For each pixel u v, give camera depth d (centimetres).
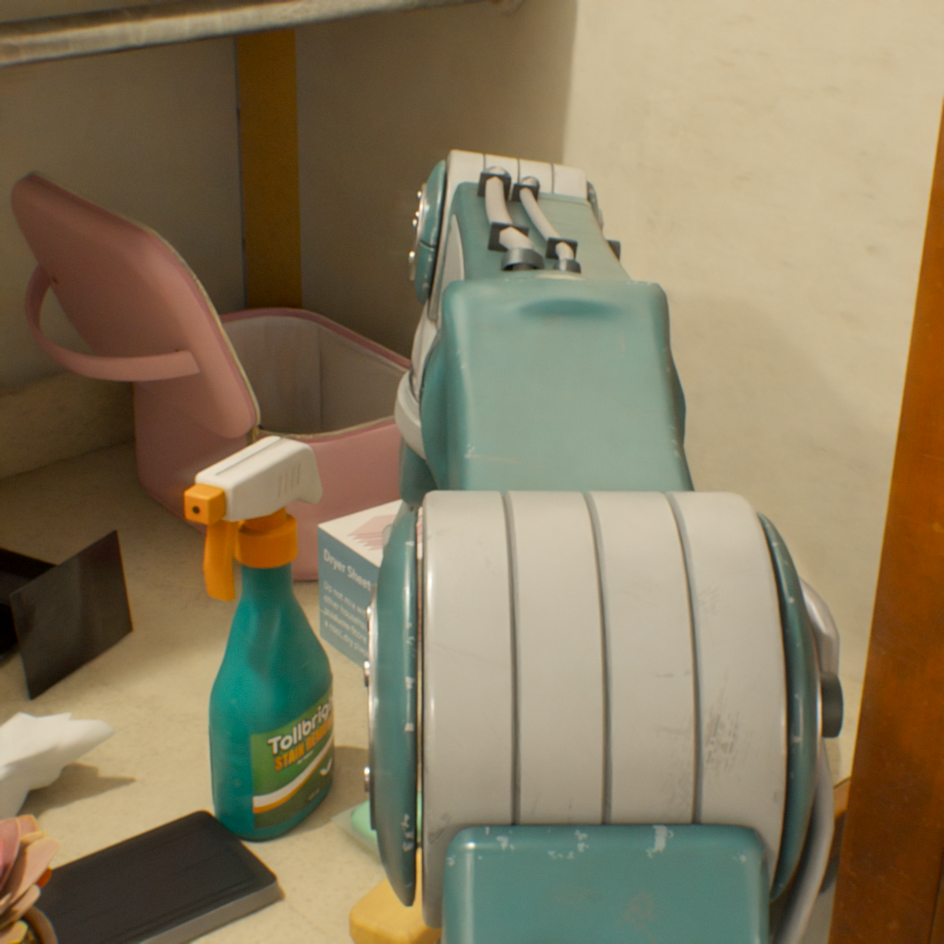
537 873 34.6
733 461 115.4
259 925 89.6
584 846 34.8
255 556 90.5
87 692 109.3
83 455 141.6
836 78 100.8
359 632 111.6
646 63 111.3
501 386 44.2
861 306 104.1
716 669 35.3
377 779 36.7
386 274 137.6
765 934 34.7
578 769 35.0
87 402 140.1
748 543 37.0
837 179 102.8
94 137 138.1
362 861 94.5
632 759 35.0
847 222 103.1
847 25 99.2
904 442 74.4
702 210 111.3
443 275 65.7
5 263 136.5
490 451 42.0
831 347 106.6
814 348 107.6
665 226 114.0
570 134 118.1
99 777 101.1
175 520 131.3
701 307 113.7
